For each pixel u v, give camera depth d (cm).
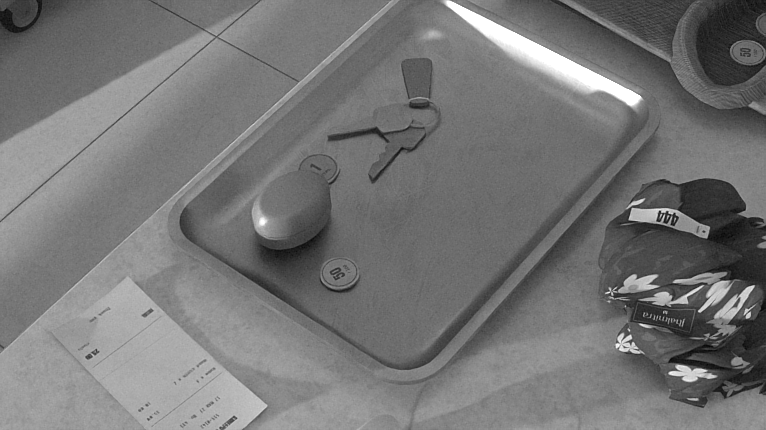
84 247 201.3
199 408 80.5
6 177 210.1
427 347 81.8
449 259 85.5
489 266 85.0
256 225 85.0
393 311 83.5
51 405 81.3
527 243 85.7
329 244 86.7
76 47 225.8
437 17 97.0
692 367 77.3
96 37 226.9
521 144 90.6
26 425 80.5
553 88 93.2
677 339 75.9
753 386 79.2
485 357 81.5
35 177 209.7
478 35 95.8
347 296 84.3
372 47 94.7
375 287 84.6
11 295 196.9
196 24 227.3
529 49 93.8
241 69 220.6
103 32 227.5
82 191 207.5
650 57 95.0
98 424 80.3
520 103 92.8
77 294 85.9
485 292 83.6
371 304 83.8
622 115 91.0
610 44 96.0
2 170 211.0
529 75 94.0
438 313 83.2
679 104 92.4
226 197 88.7
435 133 91.6
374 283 84.7
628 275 78.8
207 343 83.2
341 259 85.6
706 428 77.9
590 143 90.4
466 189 88.7
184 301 85.1
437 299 83.8
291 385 81.2
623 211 82.4
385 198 88.6
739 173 88.6
